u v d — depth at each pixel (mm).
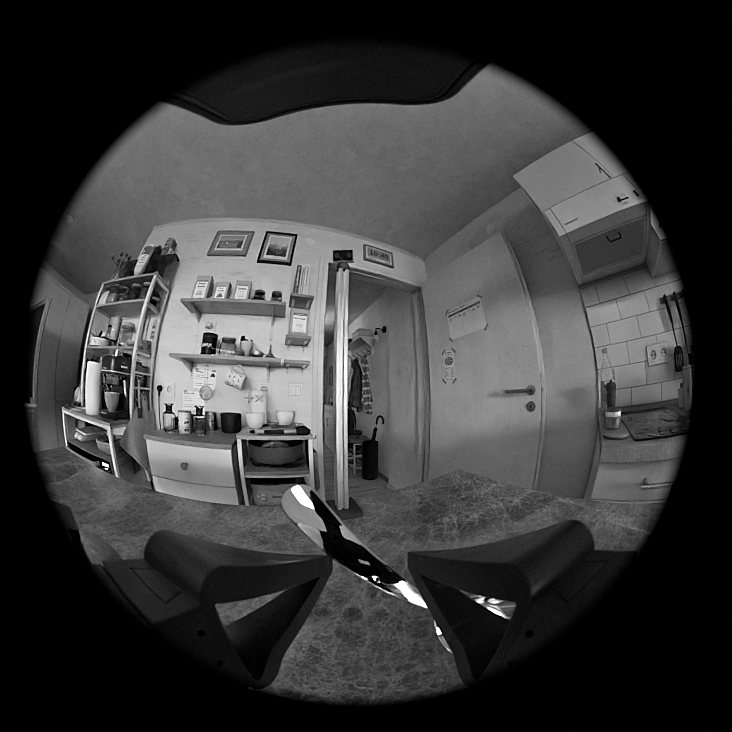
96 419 265
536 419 641
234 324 970
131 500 119
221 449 573
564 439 552
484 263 909
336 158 656
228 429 755
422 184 820
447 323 1240
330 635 51
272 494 628
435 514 261
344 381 313
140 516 103
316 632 53
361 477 2230
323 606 88
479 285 968
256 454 647
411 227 1245
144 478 505
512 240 791
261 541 180
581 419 480
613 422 198
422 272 1609
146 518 109
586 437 433
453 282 1167
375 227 1276
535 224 600
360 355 2965
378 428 2378
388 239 1412
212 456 552
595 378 426
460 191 805
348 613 81
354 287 2245
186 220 799
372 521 260
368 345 2731
